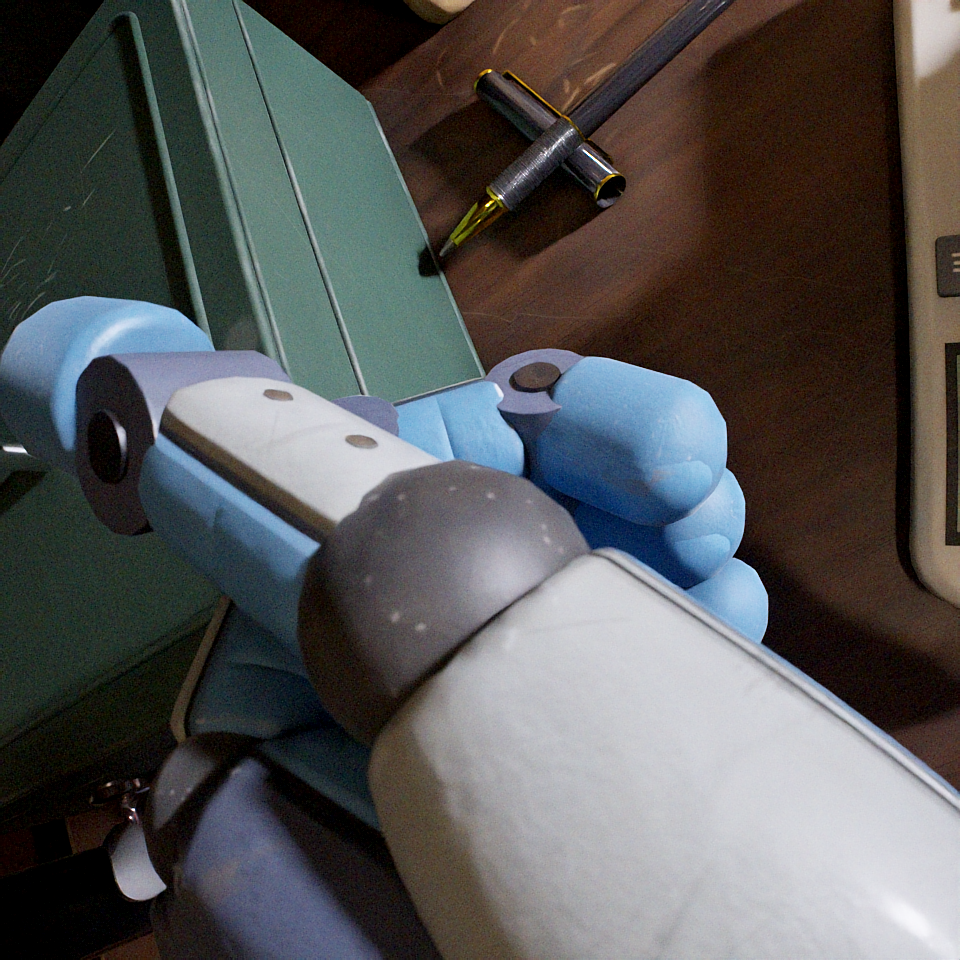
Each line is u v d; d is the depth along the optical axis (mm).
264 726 50
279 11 261
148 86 148
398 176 217
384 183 202
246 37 172
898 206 146
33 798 174
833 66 154
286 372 122
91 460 54
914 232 129
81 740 144
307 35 251
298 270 140
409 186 219
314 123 181
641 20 181
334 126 191
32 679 157
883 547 145
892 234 147
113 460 52
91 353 55
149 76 149
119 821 278
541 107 188
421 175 216
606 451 68
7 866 1571
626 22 183
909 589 141
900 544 143
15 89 314
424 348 172
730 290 165
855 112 151
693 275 170
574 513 84
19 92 316
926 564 125
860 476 148
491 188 177
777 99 161
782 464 157
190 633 126
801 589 153
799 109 158
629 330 178
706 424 66
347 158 188
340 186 176
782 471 157
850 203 152
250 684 52
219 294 129
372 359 148
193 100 140
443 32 217
